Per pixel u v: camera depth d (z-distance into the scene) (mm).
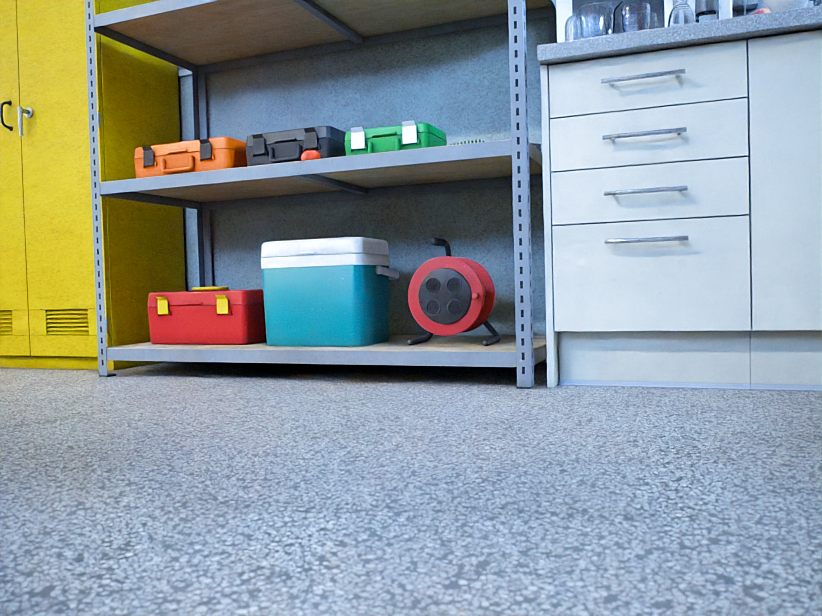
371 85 2713
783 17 1650
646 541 773
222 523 873
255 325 2460
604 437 1295
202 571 724
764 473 1025
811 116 1673
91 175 2439
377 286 2326
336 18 2490
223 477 1089
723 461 1099
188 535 832
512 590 659
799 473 1018
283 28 2573
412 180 2545
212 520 885
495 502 928
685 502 904
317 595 660
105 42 2639
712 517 843
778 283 1714
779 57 1692
